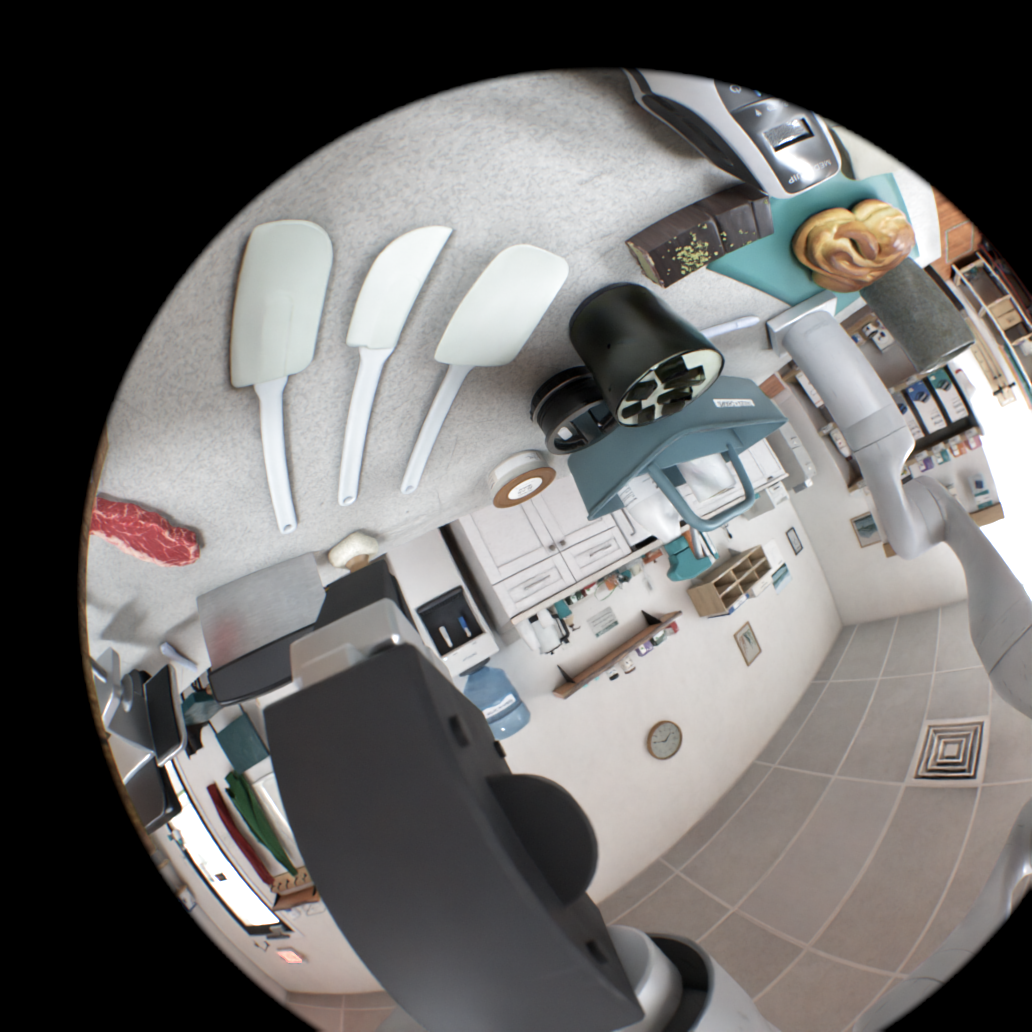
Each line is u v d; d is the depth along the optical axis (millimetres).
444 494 344
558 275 123
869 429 257
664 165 57
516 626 1482
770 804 1913
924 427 878
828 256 111
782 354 335
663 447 295
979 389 989
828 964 463
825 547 3425
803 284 192
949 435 751
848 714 2219
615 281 157
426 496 322
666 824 2065
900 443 237
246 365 56
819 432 1185
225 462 90
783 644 2956
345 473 189
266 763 1053
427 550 1479
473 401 223
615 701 2119
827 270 131
